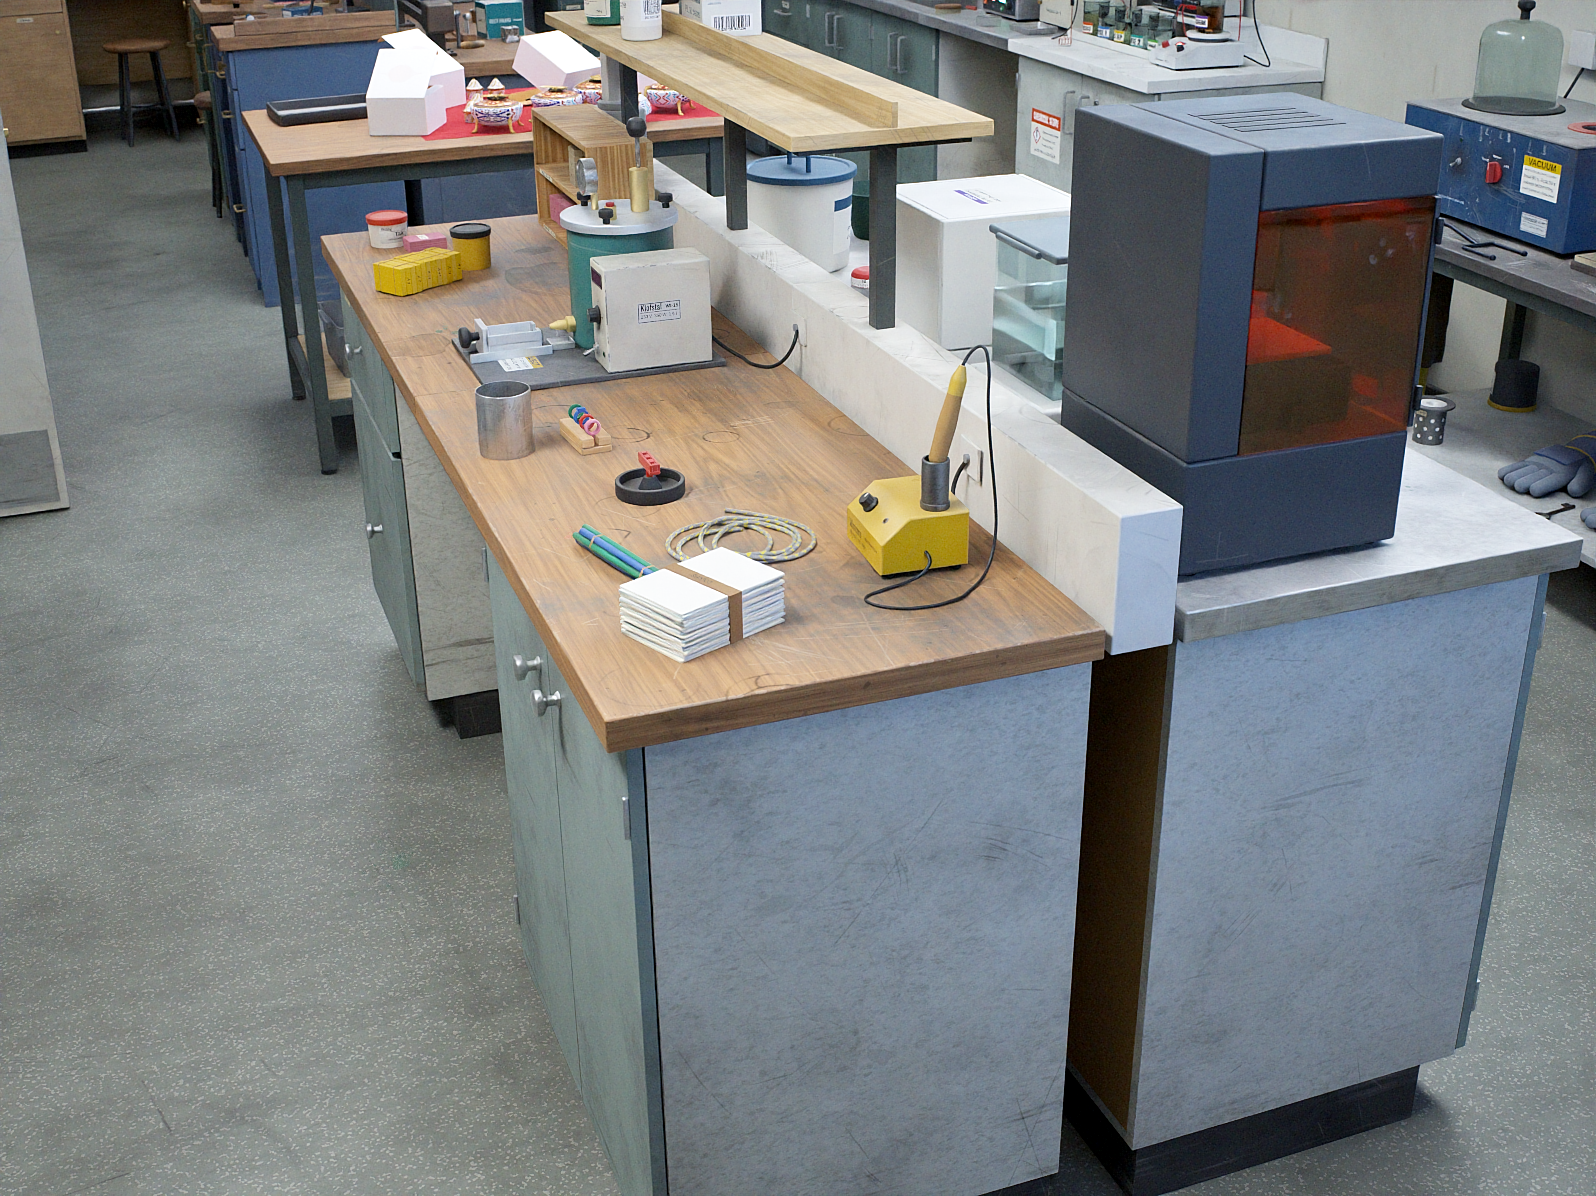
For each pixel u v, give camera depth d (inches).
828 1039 85.55
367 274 136.14
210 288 266.86
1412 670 89.70
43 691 152.82
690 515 93.02
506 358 115.48
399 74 193.21
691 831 78.23
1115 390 87.27
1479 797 95.06
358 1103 105.97
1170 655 84.40
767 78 113.62
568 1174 100.59
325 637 161.65
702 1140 85.25
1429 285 83.45
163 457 203.20
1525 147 163.02
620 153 132.49
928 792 81.93
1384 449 86.16
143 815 134.88
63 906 124.22
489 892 125.56
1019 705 81.84
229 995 115.26
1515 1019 111.65
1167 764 86.35
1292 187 78.67
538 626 84.03
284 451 204.41
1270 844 90.87
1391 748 91.29
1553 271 158.16
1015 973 88.13
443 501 136.41
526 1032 111.83
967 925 85.84
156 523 185.86
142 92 381.22
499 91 211.34
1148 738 87.60
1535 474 168.20
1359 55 211.73
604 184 132.97
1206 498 83.54
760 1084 85.16
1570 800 134.68
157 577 173.72
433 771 140.42
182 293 264.66
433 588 138.85
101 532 183.89
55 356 237.98
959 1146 91.42
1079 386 90.56
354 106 207.82
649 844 77.81
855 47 291.13
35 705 150.58
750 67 117.57
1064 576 84.90
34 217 310.47
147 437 209.20
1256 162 77.54
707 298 112.95
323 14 260.05
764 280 117.74
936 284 106.42
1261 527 85.34
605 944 86.39
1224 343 80.57
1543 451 170.95
